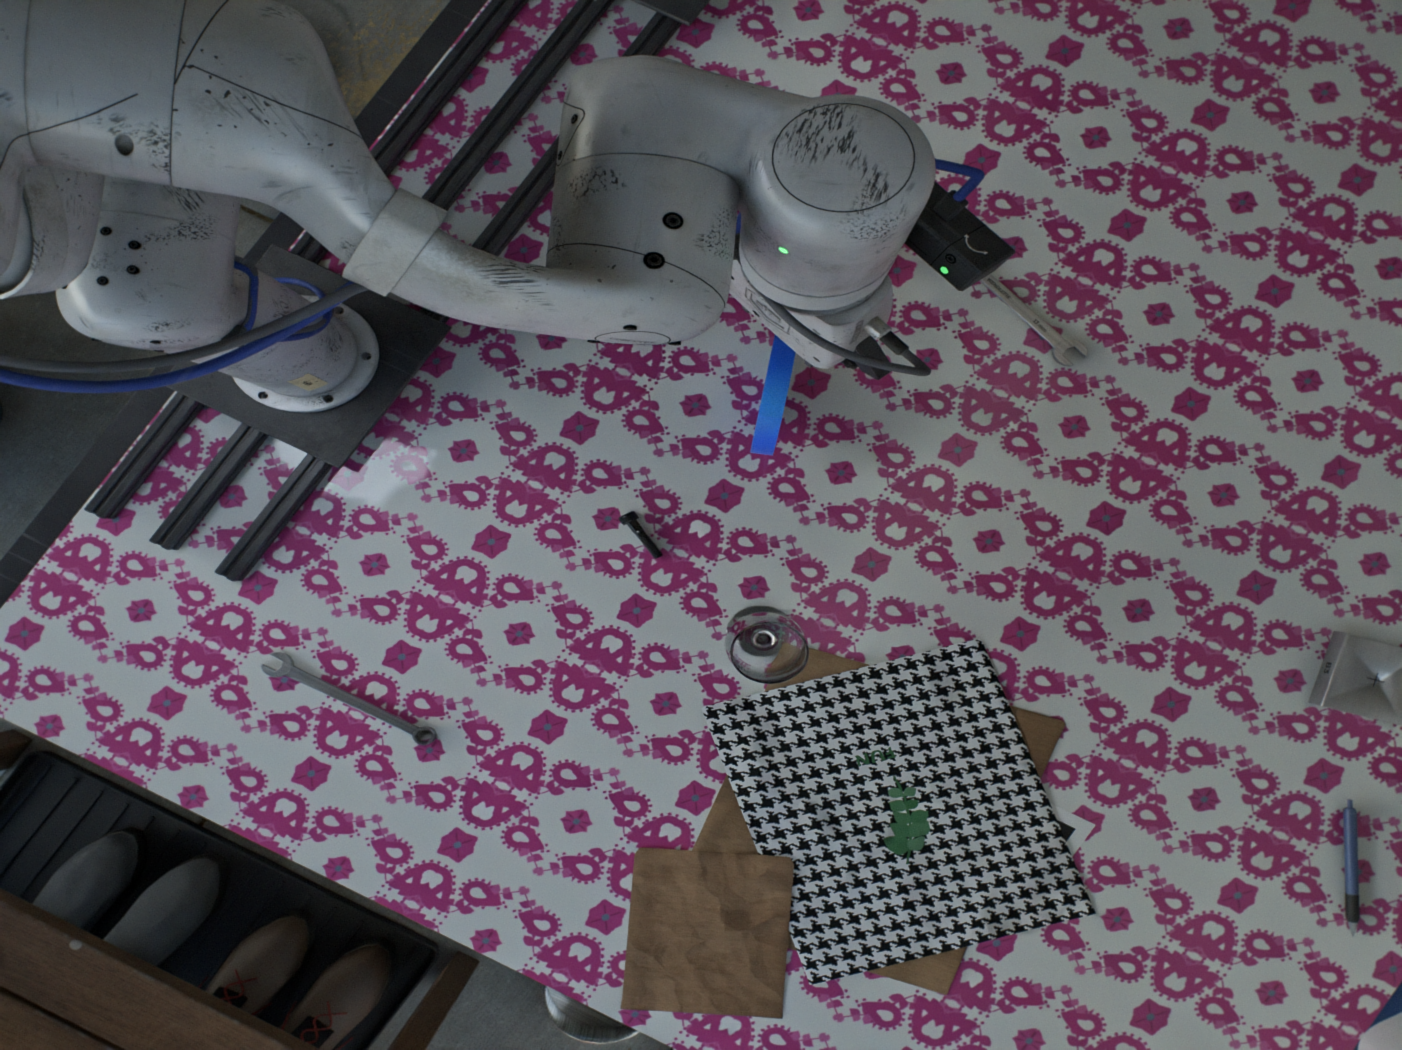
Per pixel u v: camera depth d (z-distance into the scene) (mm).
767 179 435
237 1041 1210
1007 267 995
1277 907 950
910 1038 946
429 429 991
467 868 962
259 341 459
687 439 987
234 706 975
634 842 962
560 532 983
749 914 953
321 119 381
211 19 369
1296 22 1008
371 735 972
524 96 992
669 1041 949
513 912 959
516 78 994
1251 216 995
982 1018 947
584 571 980
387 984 1621
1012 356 989
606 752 968
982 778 959
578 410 991
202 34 366
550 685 973
